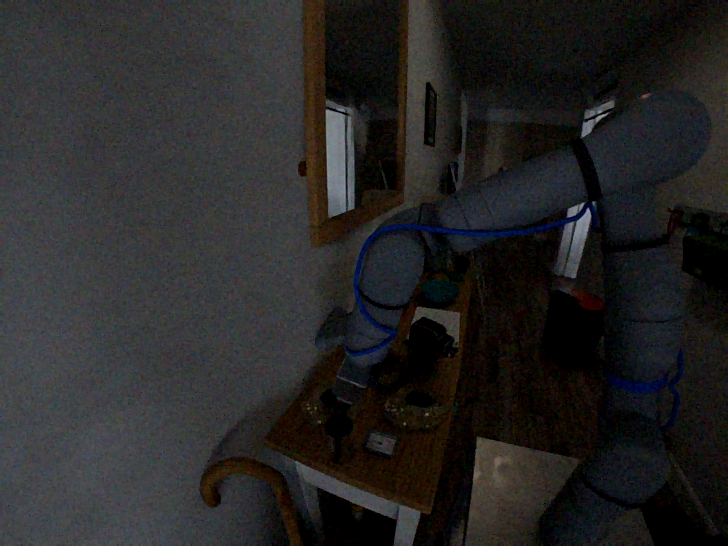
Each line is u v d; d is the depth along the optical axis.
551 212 0.263
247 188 0.368
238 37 0.293
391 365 0.613
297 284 0.528
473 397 1.555
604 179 0.225
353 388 0.392
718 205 0.943
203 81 0.267
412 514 0.410
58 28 0.145
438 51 1.489
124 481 0.235
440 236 0.326
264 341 0.453
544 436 1.262
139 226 0.236
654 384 0.288
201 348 0.329
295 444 0.461
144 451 0.257
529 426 1.329
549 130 4.029
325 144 0.496
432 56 1.348
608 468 0.311
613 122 0.212
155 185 0.244
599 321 1.505
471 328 2.247
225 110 0.304
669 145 0.195
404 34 0.814
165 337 0.278
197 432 0.329
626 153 0.211
